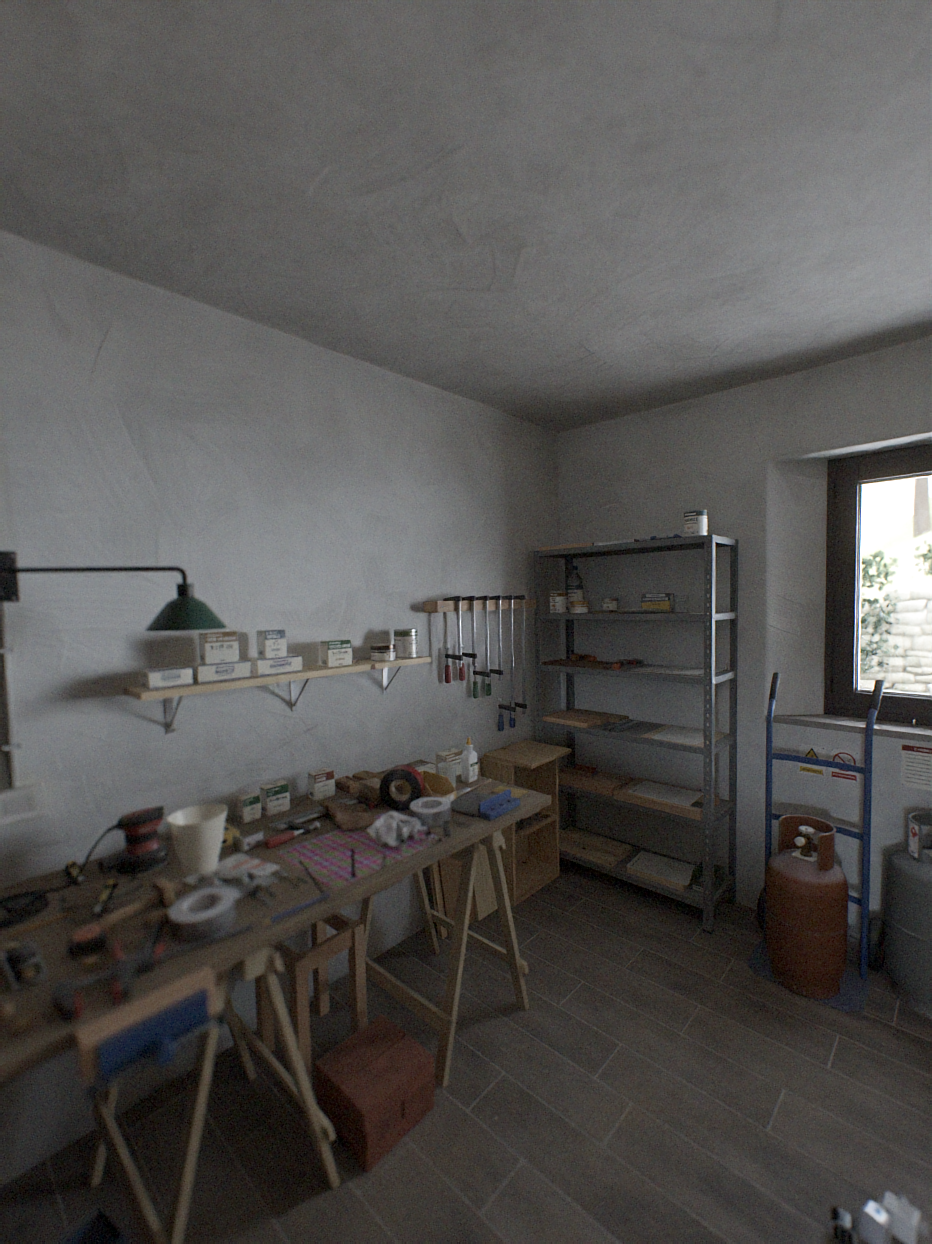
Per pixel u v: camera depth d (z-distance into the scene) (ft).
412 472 7.831
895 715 7.645
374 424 7.319
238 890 4.360
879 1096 5.305
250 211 4.356
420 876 7.308
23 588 4.667
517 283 5.408
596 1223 4.285
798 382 7.717
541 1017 6.392
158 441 5.401
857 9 2.897
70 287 4.856
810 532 8.103
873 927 6.977
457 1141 4.952
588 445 10.036
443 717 8.394
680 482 8.918
